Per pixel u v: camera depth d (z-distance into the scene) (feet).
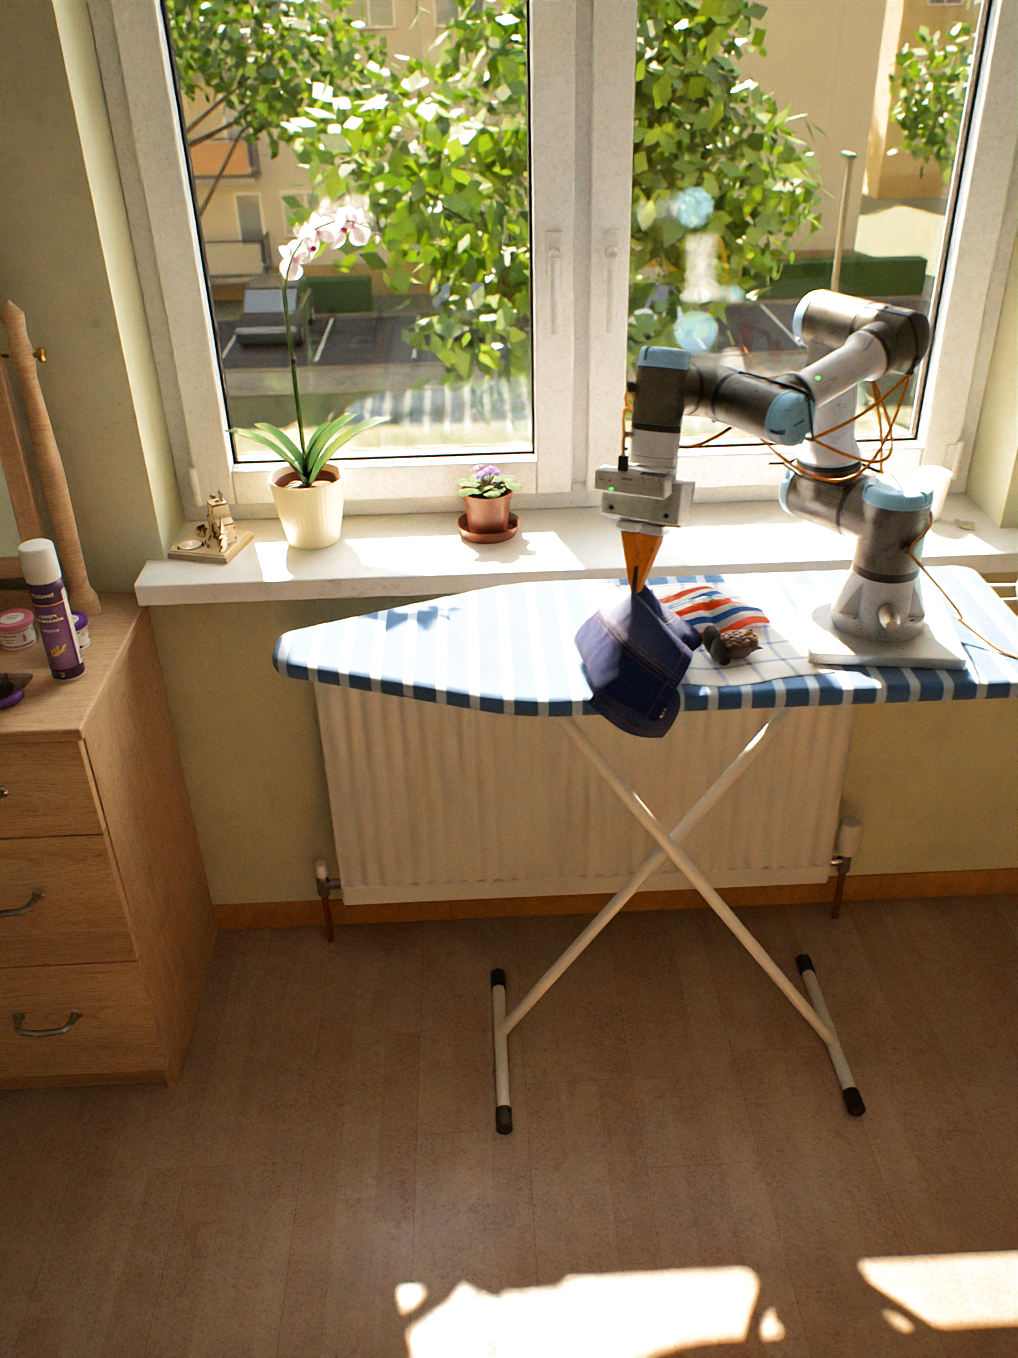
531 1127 6.379
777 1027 6.956
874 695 4.903
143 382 6.091
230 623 6.600
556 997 7.199
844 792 7.464
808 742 6.832
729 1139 6.287
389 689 5.048
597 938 7.640
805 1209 5.918
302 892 7.703
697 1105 6.482
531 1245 5.778
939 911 7.796
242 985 7.340
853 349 4.476
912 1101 6.476
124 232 5.861
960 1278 5.587
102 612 6.188
